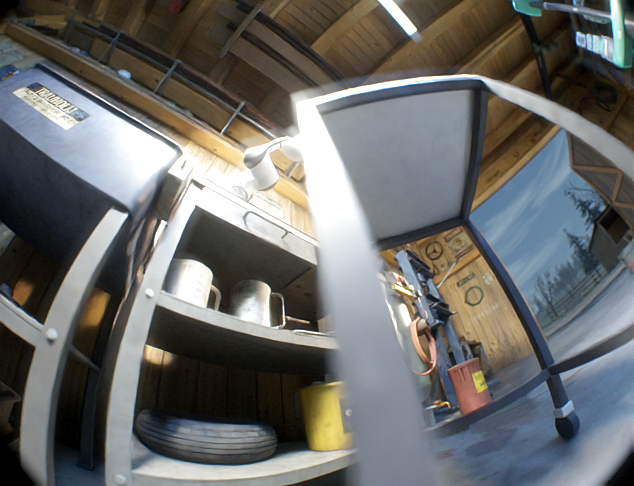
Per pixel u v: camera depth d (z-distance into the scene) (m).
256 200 1.758
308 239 0.802
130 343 0.234
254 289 0.624
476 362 0.981
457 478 0.222
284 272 0.762
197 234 0.592
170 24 1.669
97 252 0.236
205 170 1.510
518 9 0.558
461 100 0.362
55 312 0.135
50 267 0.410
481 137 0.400
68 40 0.655
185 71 1.478
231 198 0.632
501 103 2.934
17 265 0.269
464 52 2.330
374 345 0.070
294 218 2.015
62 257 0.366
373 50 2.416
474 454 0.306
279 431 0.718
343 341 0.074
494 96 2.644
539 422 0.250
